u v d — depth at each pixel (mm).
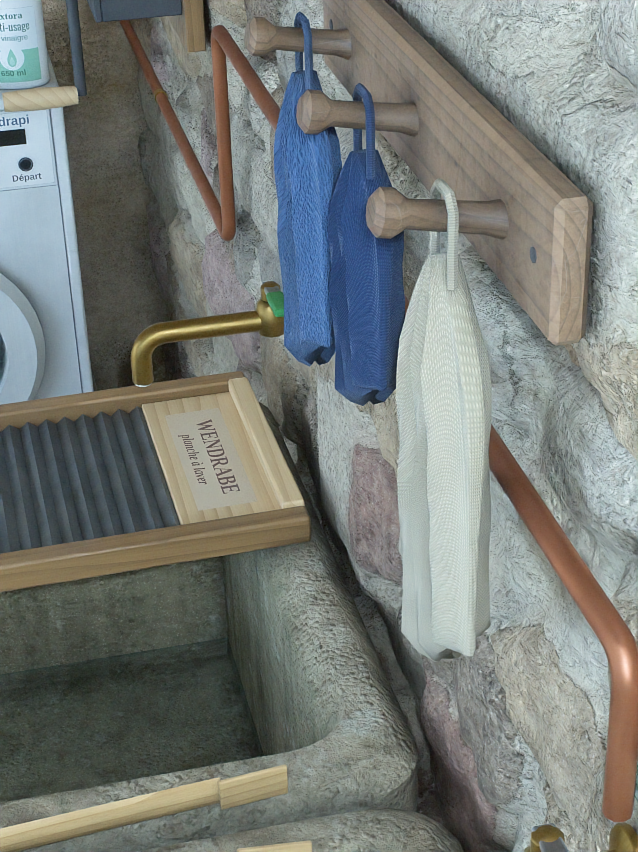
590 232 807
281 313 1403
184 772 1304
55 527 1601
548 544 884
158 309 3188
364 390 1090
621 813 844
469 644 937
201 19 1927
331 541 1799
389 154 1302
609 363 825
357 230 1027
